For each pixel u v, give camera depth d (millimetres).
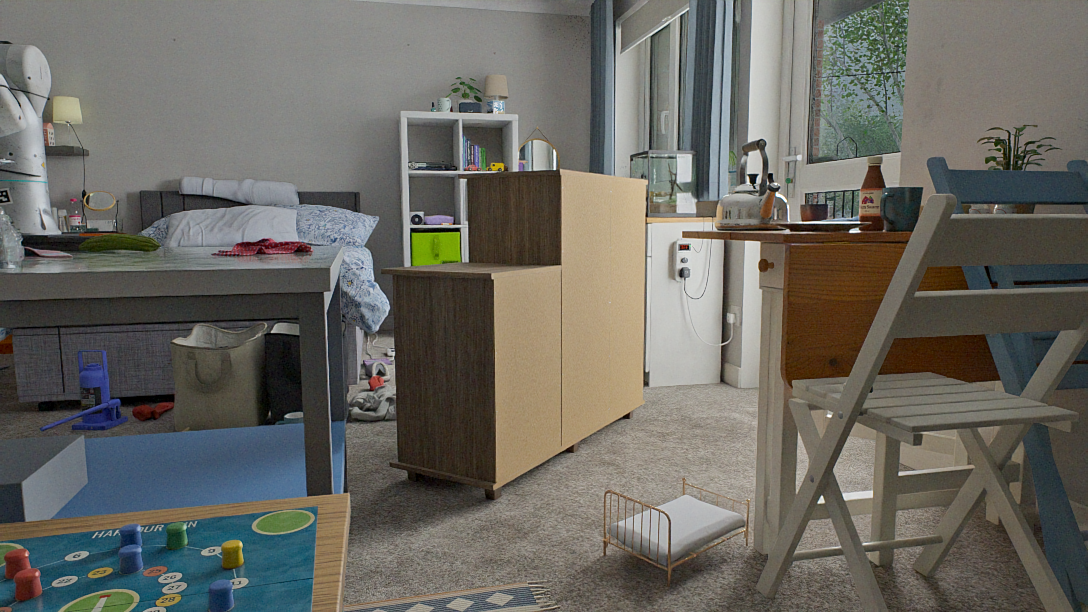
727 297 3350
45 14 4359
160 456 1628
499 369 1881
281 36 4684
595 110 4790
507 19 5013
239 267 990
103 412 2662
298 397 2524
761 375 1607
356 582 1511
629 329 2620
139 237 1516
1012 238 1027
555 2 5036
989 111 1897
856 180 2688
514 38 5039
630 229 2575
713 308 3313
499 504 1925
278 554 701
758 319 3234
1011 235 1023
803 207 1928
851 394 1157
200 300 958
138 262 1122
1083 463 1673
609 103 4561
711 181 3164
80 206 4524
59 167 4472
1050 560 1308
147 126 4561
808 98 2996
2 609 602
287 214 4281
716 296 3310
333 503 834
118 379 2903
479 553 1641
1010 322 1130
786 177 3127
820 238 1432
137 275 926
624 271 2550
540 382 2074
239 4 4604
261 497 1384
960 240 1008
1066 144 1689
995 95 1877
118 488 1433
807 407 1340
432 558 1617
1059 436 1730
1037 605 1413
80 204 4523
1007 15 1834
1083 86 1644
